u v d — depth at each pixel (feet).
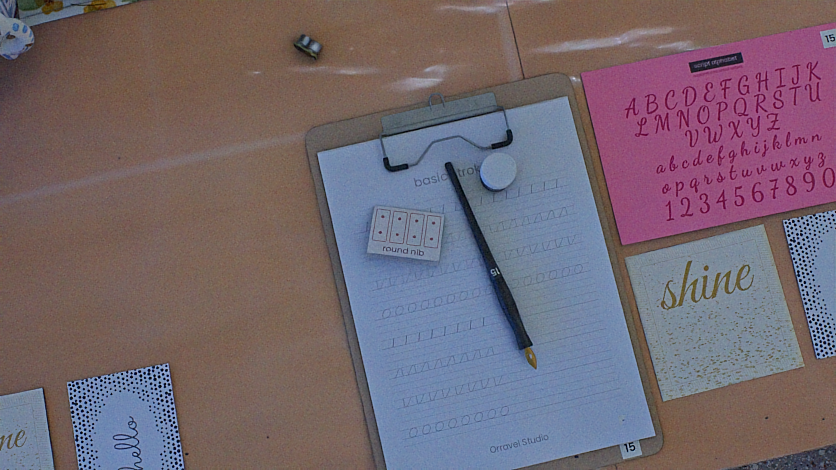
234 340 2.323
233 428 2.295
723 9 2.435
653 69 2.409
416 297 2.318
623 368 2.294
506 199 2.350
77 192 2.373
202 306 2.335
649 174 2.373
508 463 2.265
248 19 2.432
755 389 2.306
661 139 2.385
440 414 2.280
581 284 2.322
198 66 2.416
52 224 2.362
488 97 2.390
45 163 2.383
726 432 2.293
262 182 2.376
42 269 2.347
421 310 2.314
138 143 2.389
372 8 2.436
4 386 2.309
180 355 2.319
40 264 2.349
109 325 2.329
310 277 2.344
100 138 2.391
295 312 2.332
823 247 2.348
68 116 2.399
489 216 2.344
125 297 2.338
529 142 2.369
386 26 2.429
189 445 2.290
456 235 2.338
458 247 2.334
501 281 2.286
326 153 2.366
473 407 2.282
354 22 2.431
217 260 2.350
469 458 2.266
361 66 2.415
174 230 2.360
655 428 2.283
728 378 2.308
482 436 2.273
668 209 2.358
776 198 2.359
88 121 2.397
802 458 4.716
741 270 2.343
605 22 2.430
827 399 2.303
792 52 2.415
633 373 2.293
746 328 2.324
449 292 2.319
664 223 2.350
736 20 2.431
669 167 2.375
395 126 2.380
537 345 2.302
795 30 2.422
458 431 2.275
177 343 2.323
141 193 2.372
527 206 2.348
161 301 2.336
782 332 2.322
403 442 2.272
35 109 2.402
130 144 2.389
